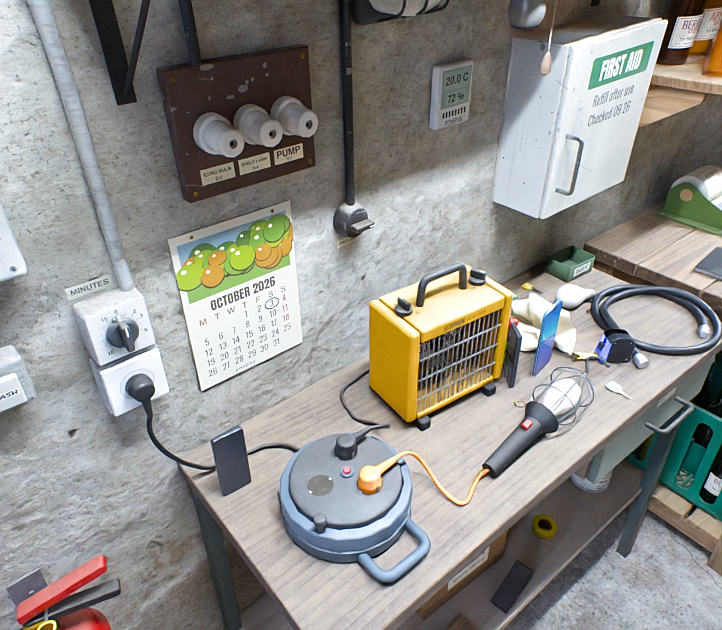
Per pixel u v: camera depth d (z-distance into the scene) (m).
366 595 0.859
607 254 1.653
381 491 0.912
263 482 1.022
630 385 1.210
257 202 0.943
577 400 1.105
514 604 1.419
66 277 0.804
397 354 1.038
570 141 1.189
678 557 1.852
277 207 0.966
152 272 0.880
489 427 1.119
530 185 1.247
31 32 0.668
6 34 0.657
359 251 1.141
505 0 1.101
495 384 1.215
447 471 1.035
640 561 1.839
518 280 1.538
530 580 1.466
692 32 1.414
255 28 0.821
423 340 1.000
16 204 0.729
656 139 1.723
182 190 0.846
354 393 1.198
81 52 0.703
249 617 1.402
